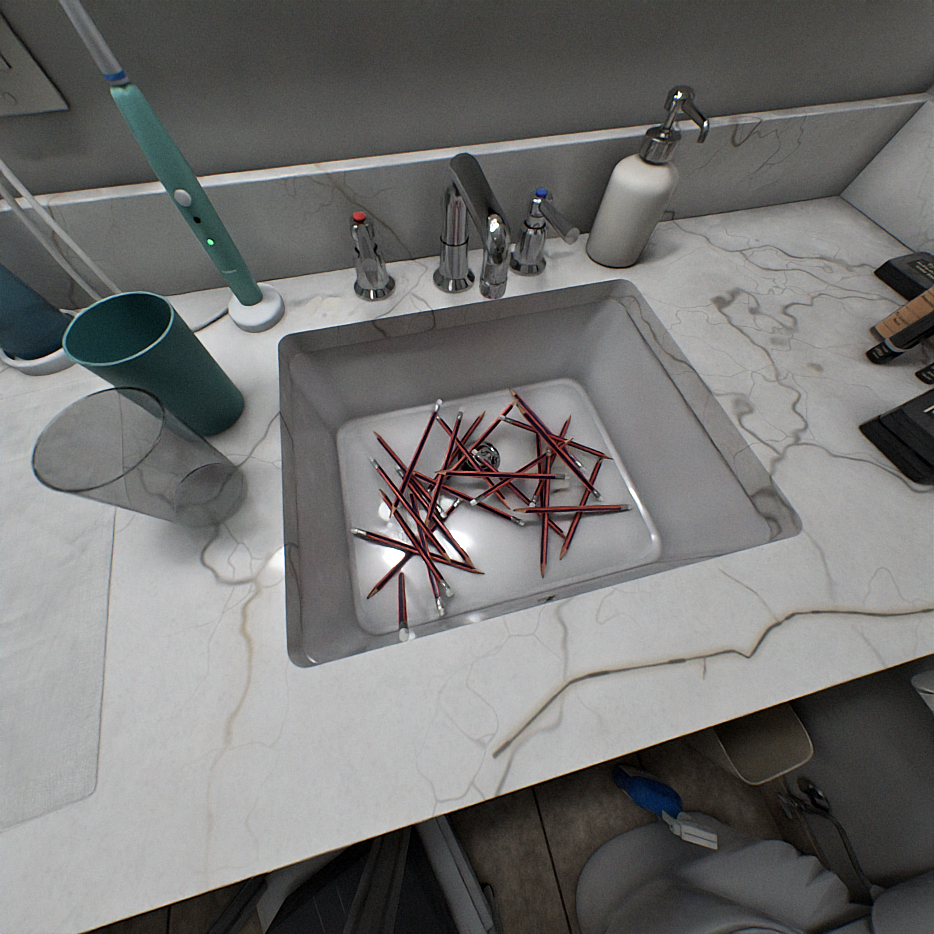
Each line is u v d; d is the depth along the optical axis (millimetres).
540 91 335
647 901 634
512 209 408
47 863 196
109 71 217
